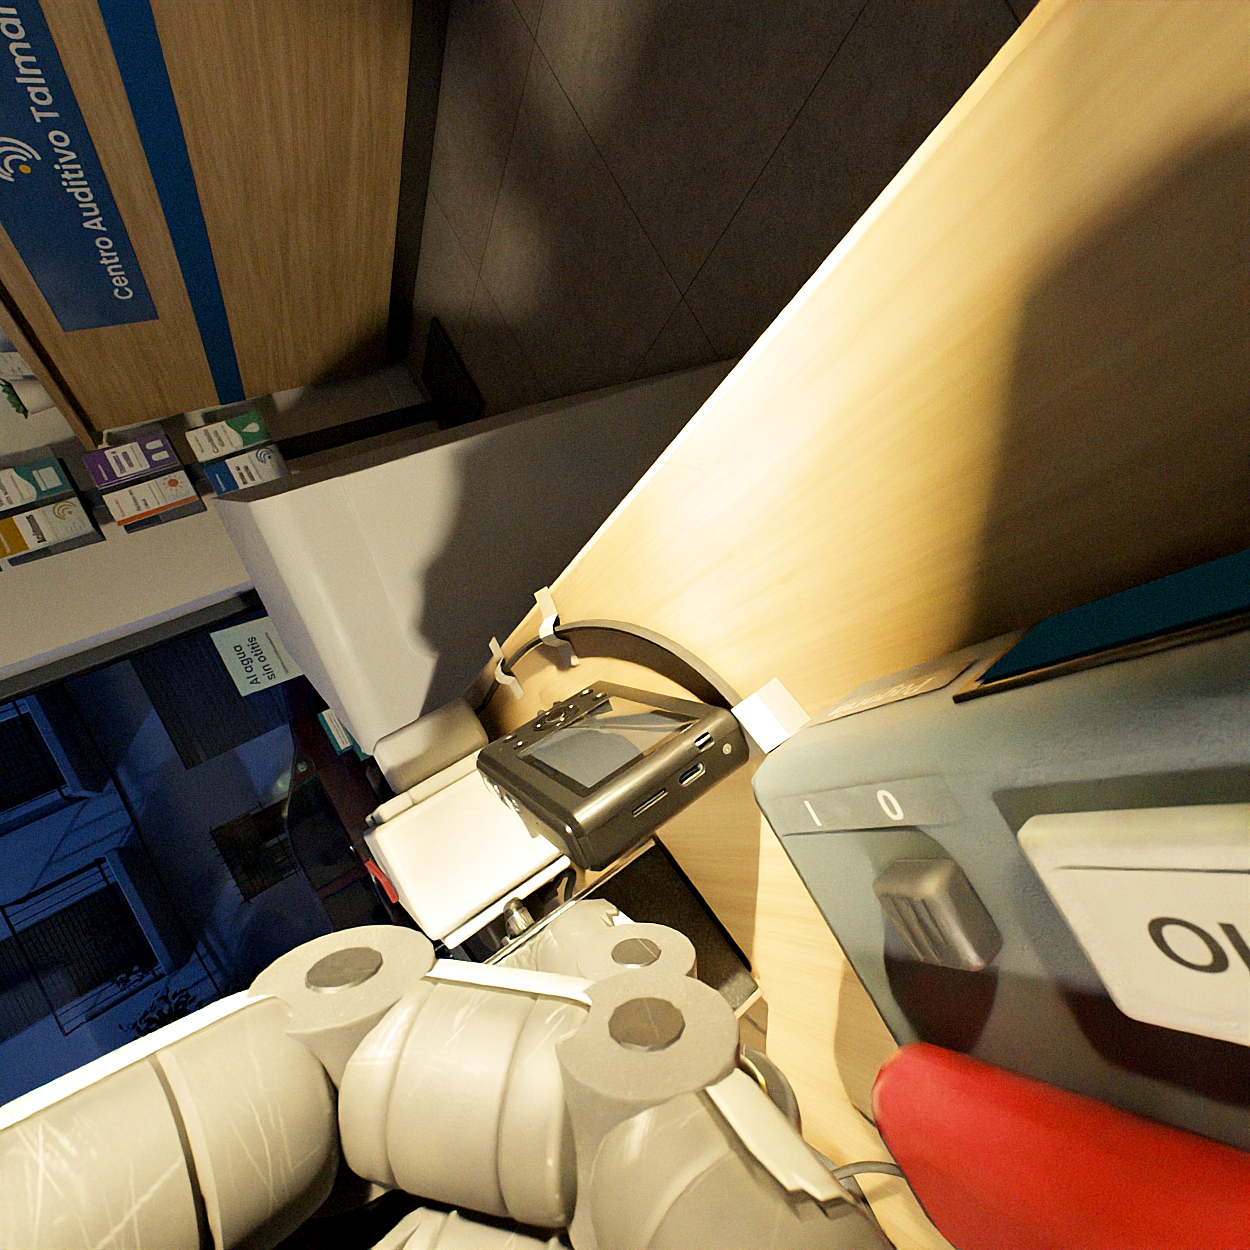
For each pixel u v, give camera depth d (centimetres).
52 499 173.1
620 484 104.0
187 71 126.0
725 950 26.7
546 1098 6.6
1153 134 7.8
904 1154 9.8
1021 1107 8.6
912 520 12.5
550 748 21.5
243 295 178.3
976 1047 10.1
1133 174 8.1
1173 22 7.3
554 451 96.0
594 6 111.8
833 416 12.9
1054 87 8.3
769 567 16.2
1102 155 8.2
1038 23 8.2
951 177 9.6
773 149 97.1
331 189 163.1
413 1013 7.6
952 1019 10.3
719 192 107.6
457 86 151.0
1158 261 8.2
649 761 17.9
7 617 179.2
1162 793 6.3
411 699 90.6
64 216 137.6
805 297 12.3
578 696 25.5
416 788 36.6
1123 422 9.2
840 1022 23.1
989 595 11.9
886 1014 11.8
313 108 143.5
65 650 185.4
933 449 11.5
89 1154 5.9
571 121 127.2
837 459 13.2
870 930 11.1
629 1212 5.6
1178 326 8.3
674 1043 6.9
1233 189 7.5
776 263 104.8
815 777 10.7
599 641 25.6
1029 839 7.2
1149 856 6.2
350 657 84.8
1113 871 6.5
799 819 11.3
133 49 118.8
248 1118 6.5
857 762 9.8
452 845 36.0
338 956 8.6
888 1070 10.5
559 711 24.5
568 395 168.8
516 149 143.8
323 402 232.3
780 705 18.1
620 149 120.4
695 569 18.7
